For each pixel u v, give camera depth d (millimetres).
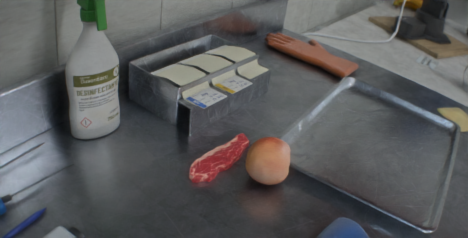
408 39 1321
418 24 1302
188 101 660
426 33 1365
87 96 587
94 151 608
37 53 594
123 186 554
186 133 680
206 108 678
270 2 1064
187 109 694
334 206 573
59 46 625
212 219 526
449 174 640
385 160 682
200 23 858
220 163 610
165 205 535
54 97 618
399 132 769
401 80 994
